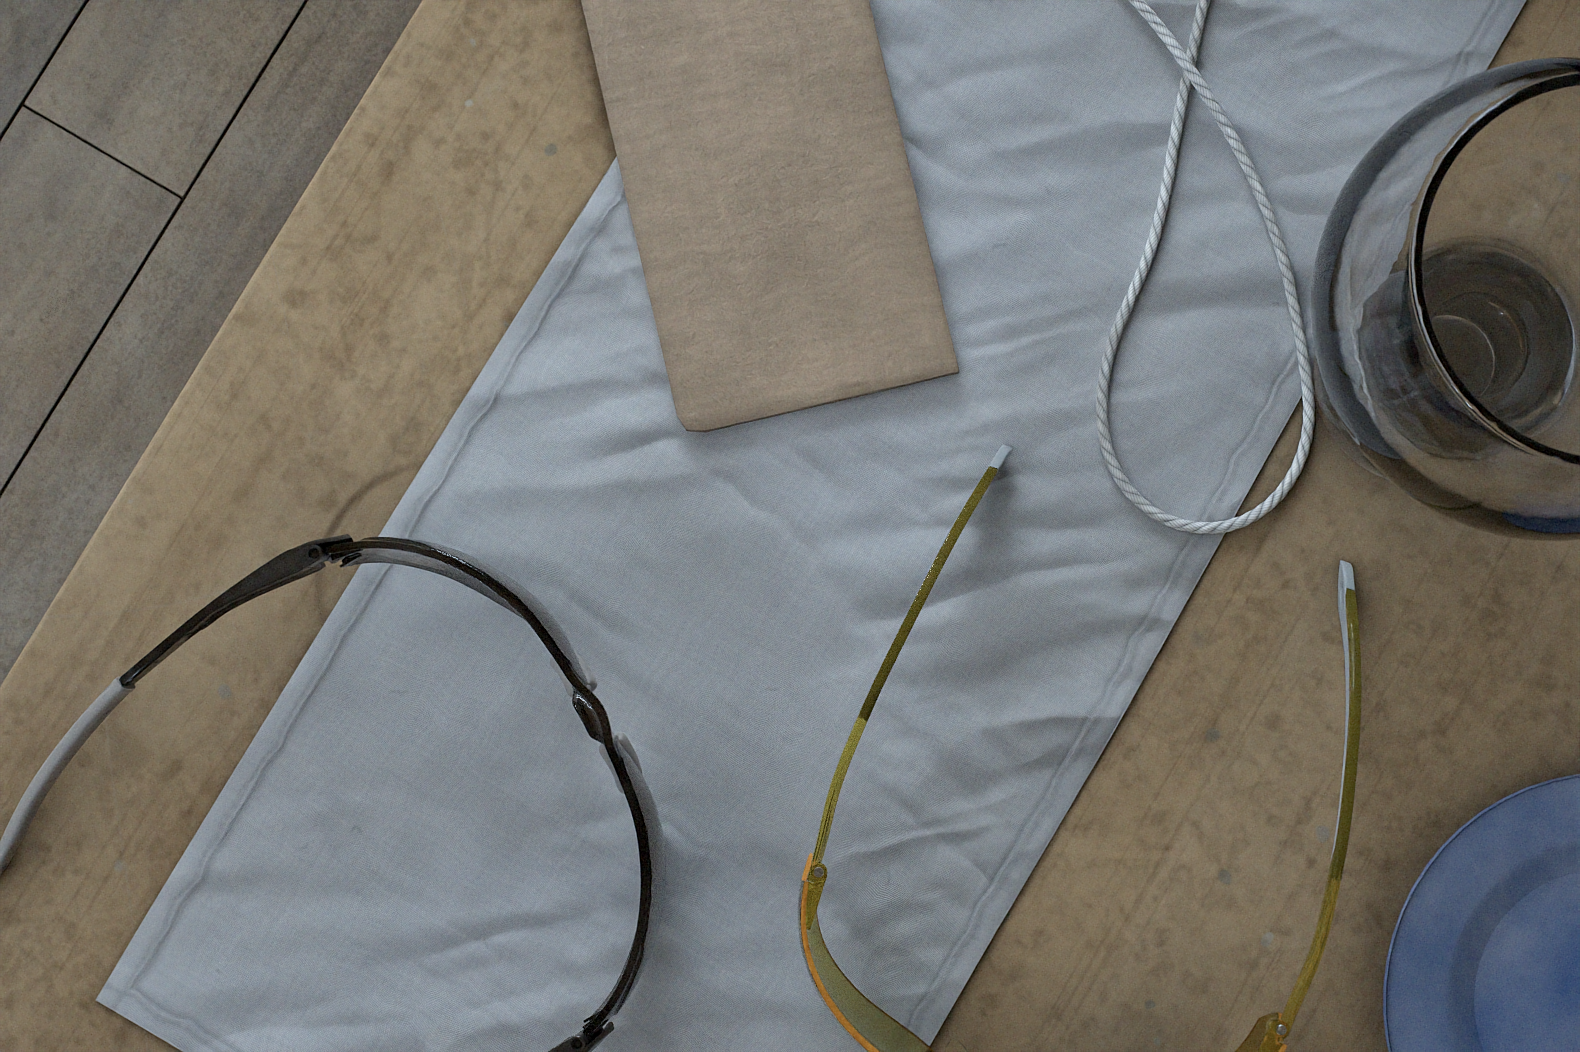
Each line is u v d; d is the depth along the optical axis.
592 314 0.704
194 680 0.695
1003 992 0.687
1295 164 0.708
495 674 0.694
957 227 0.707
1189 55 0.708
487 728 0.693
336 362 0.704
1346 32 0.712
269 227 1.624
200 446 0.702
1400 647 0.696
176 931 0.687
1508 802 0.681
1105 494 0.699
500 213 0.708
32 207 1.625
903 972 0.686
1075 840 0.691
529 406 0.701
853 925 0.687
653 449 0.700
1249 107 0.710
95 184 1.626
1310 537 0.699
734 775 0.691
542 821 0.690
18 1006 0.686
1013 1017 0.686
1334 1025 0.686
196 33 1.636
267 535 0.699
